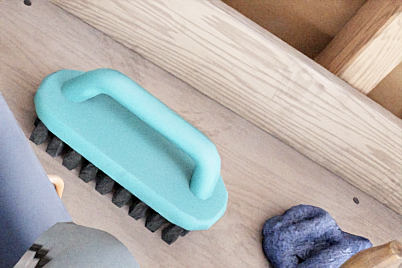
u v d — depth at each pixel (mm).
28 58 509
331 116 581
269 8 648
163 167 453
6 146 276
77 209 441
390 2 550
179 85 589
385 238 607
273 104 588
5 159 275
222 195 466
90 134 436
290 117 593
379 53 554
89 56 549
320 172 618
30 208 266
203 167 432
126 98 425
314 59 671
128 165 436
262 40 545
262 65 562
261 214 536
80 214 440
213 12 537
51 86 445
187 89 592
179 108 568
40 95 437
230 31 546
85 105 451
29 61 507
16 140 276
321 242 524
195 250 473
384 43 546
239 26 541
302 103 579
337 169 622
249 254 499
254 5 650
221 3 544
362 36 572
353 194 624
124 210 462
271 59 556
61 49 536
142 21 560
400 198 629
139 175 436
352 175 623
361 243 522
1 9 529
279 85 572
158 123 426
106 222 447
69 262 68
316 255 488
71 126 431
